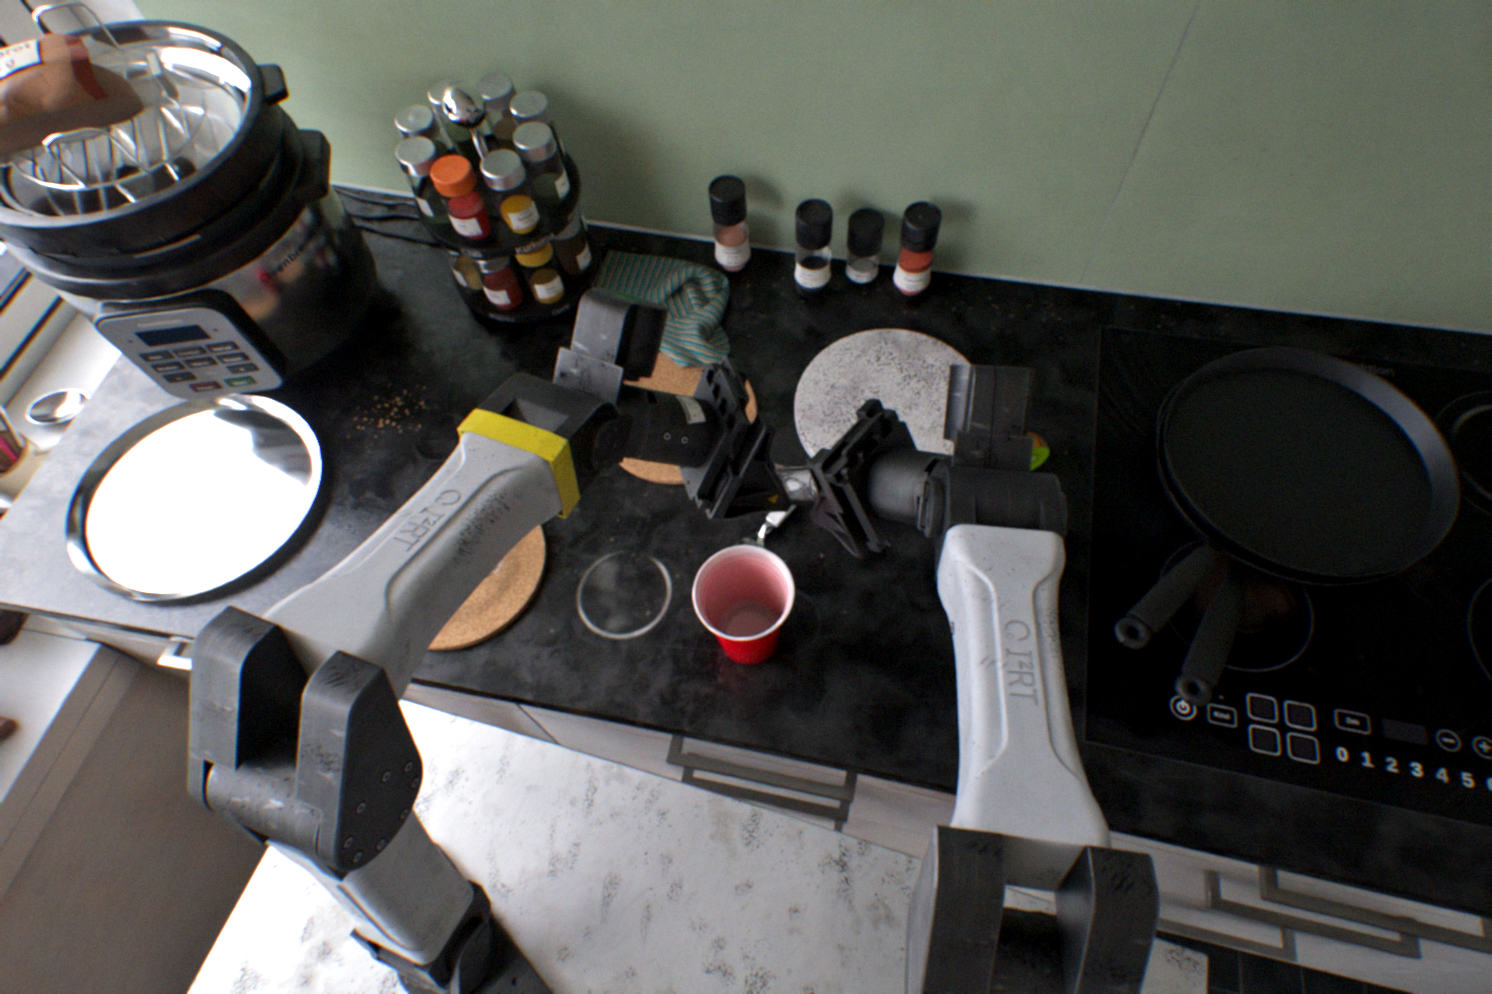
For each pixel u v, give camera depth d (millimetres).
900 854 789
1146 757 832
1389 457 945
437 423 1041
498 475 517
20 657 1146
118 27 927
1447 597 898
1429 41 787
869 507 658
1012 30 846
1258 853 792
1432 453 935
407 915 581
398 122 955
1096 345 1063
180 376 954
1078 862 381
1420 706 849
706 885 782
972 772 400
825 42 894
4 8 1247
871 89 928
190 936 1443
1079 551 934
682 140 1037
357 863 457
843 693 869
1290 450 952
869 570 931
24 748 1091
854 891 776
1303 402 981
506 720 1107
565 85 1007
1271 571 911
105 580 945
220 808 453
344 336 1037
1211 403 984
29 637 1158
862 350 1052
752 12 884
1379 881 779
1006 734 407
